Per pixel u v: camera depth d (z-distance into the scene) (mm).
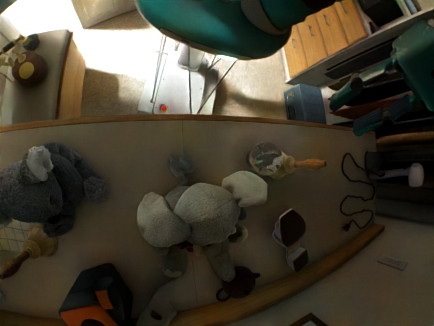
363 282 381
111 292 217
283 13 334
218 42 381
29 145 266
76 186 263
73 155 281
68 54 669
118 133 338
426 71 73
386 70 111
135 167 350
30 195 147
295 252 461
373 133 709
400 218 717
